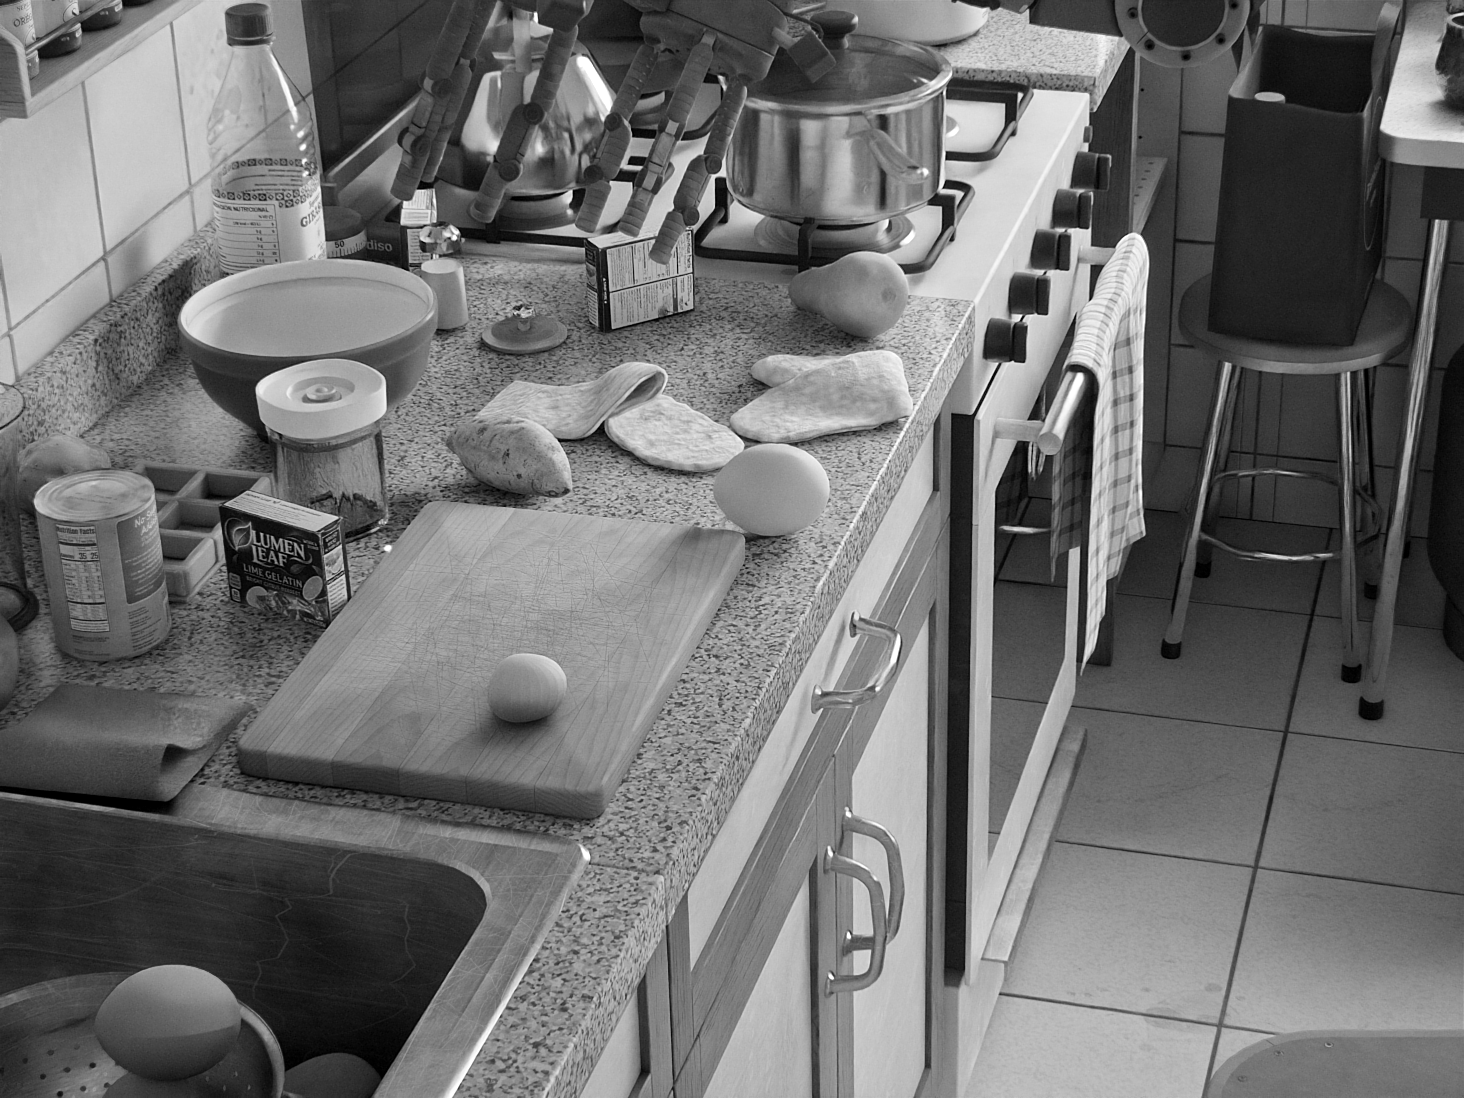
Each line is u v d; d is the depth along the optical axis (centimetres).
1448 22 315.0
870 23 291.5
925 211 255.3
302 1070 163.7
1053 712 300.5
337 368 199.4
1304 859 321.0
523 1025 149.3
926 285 240.1
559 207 256.2
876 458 208.2
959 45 293.7
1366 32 359.8
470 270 242.4
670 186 262.6
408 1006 167.8
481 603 186.0
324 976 168.7
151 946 171.5
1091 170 277.3
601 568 189.9
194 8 229.9
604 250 226.5
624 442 210.1
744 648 184.0
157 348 225.4
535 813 167.3
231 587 190.7
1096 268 336.0
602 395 214.8
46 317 212.3
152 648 185.7
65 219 213.4
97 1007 163.6
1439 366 377.1
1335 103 349.3
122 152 220.9
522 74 247.2
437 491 205.2
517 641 181.4
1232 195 328.8
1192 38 209.3
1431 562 357.1
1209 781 335.9
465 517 197.0
